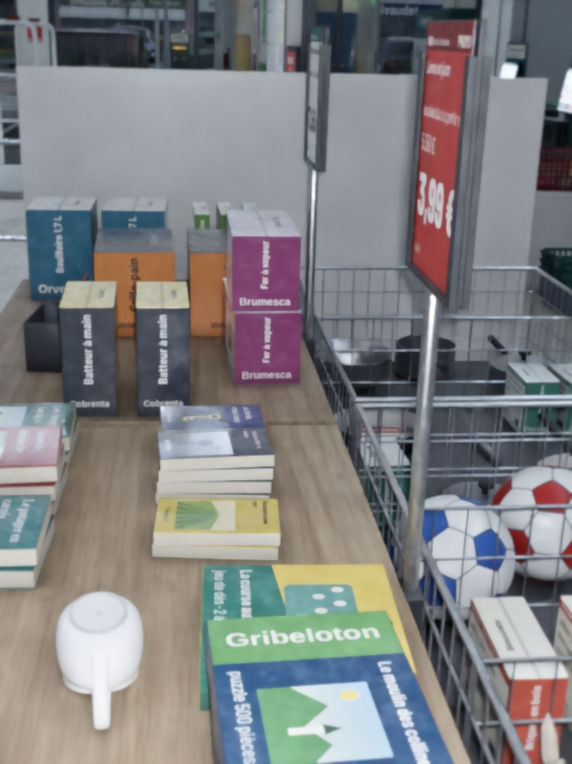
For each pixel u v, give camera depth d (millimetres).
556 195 6171
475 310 3199
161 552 1406
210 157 2962
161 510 1455
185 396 1914
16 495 1449
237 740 847
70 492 1600
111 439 1811
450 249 1106
